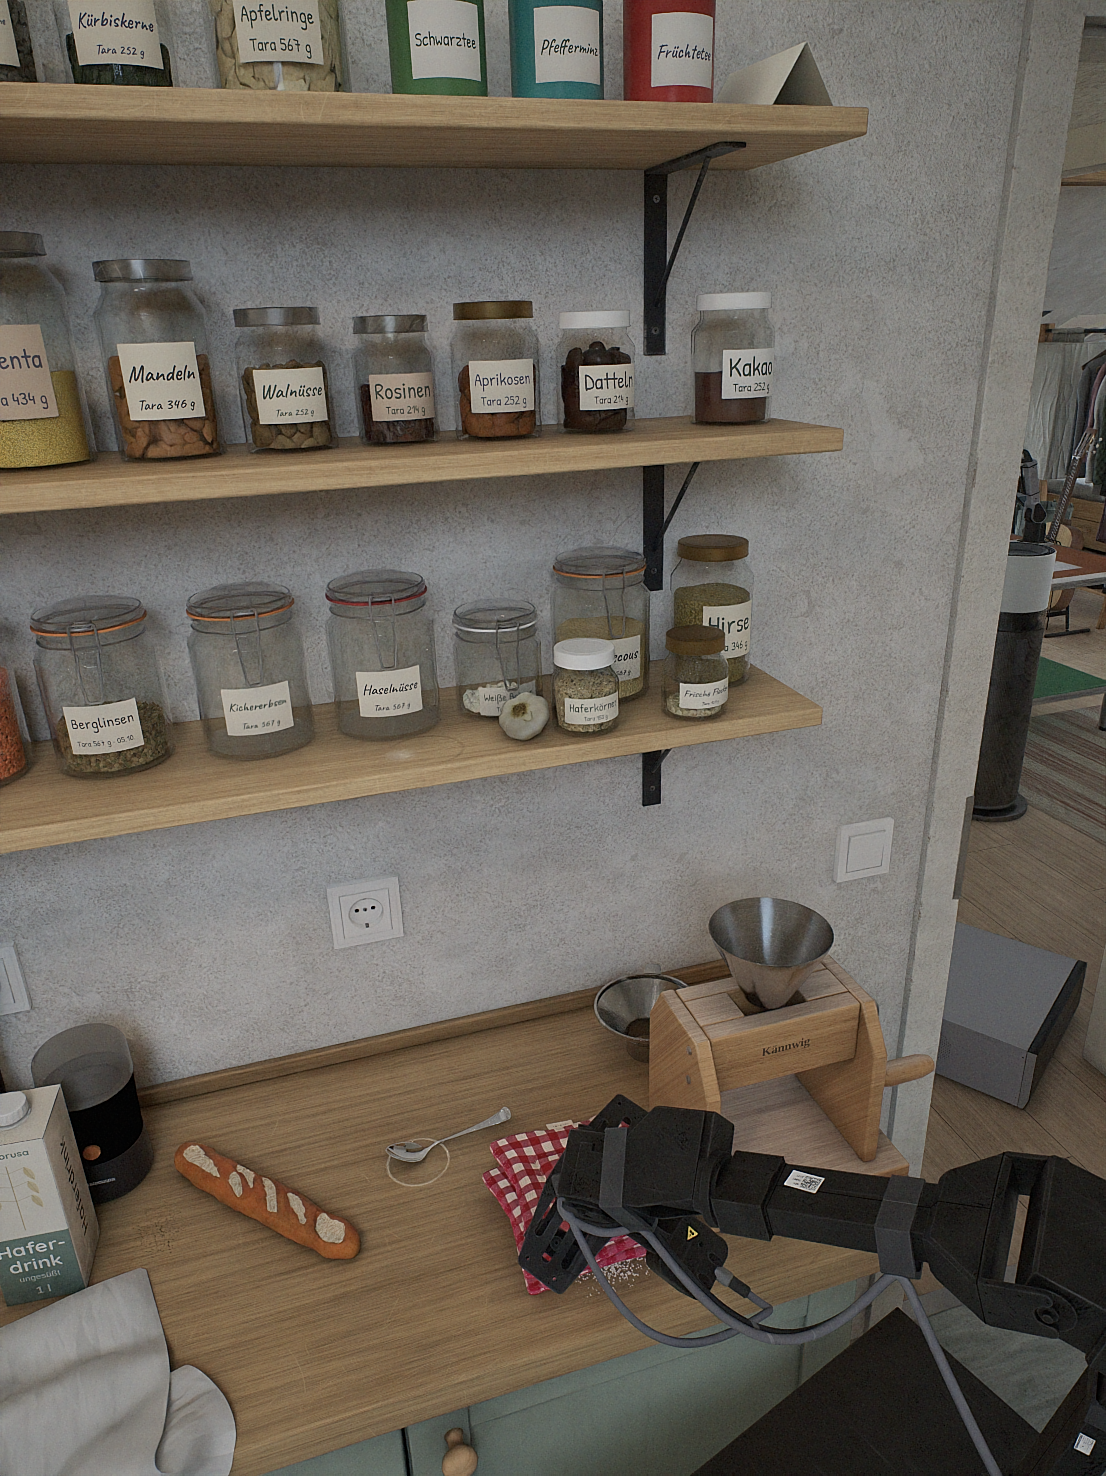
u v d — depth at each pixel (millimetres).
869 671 1279
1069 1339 512
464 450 850
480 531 1063
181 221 884
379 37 880
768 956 1035
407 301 962
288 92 699
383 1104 1165
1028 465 4408
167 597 992
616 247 1002
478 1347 887
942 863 1417
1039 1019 2392
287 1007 1198
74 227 863
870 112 1031
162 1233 1009
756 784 1289
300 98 702
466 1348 886
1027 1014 2410
